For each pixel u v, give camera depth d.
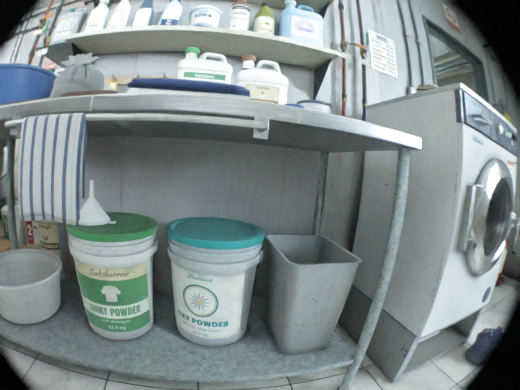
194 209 1.091
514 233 1.450
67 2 1.790
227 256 0.662
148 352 0.635
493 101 1.390
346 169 1.186
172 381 0.715
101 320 0.634
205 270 0.658
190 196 1.081
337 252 0.812
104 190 1.010
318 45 0.898
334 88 1.119
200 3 0.948
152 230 0.711
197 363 0.627
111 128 0.683
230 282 0.688
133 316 0.676
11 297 0.504
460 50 1.304
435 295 0.611
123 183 1.022
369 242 1.025
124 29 0.724
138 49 0.910
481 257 0.582
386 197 0.932
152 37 0.809
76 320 0.687
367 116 1.062
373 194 1.022
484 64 1.327
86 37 0.710
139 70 0.960
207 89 0.502
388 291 0.852
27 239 1.514
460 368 0.629
